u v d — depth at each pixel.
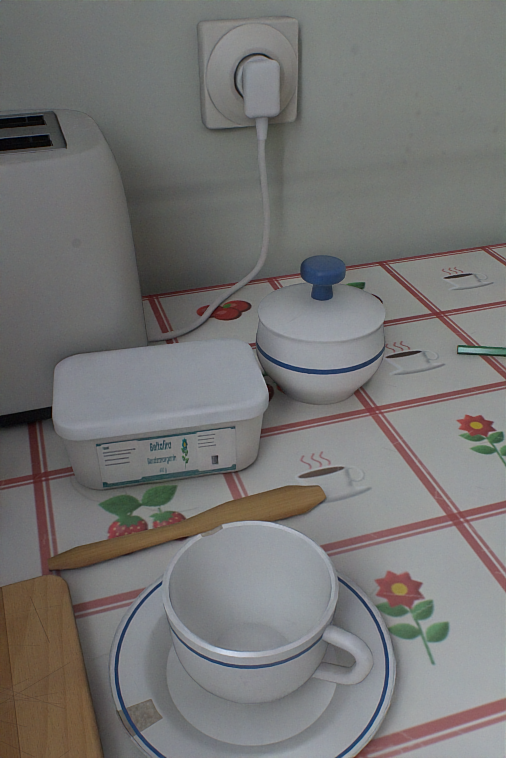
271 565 0.370
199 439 0.460
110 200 0.479
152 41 0.613
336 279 0.514
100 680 0.361
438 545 0.432
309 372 0.517
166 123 0.651
